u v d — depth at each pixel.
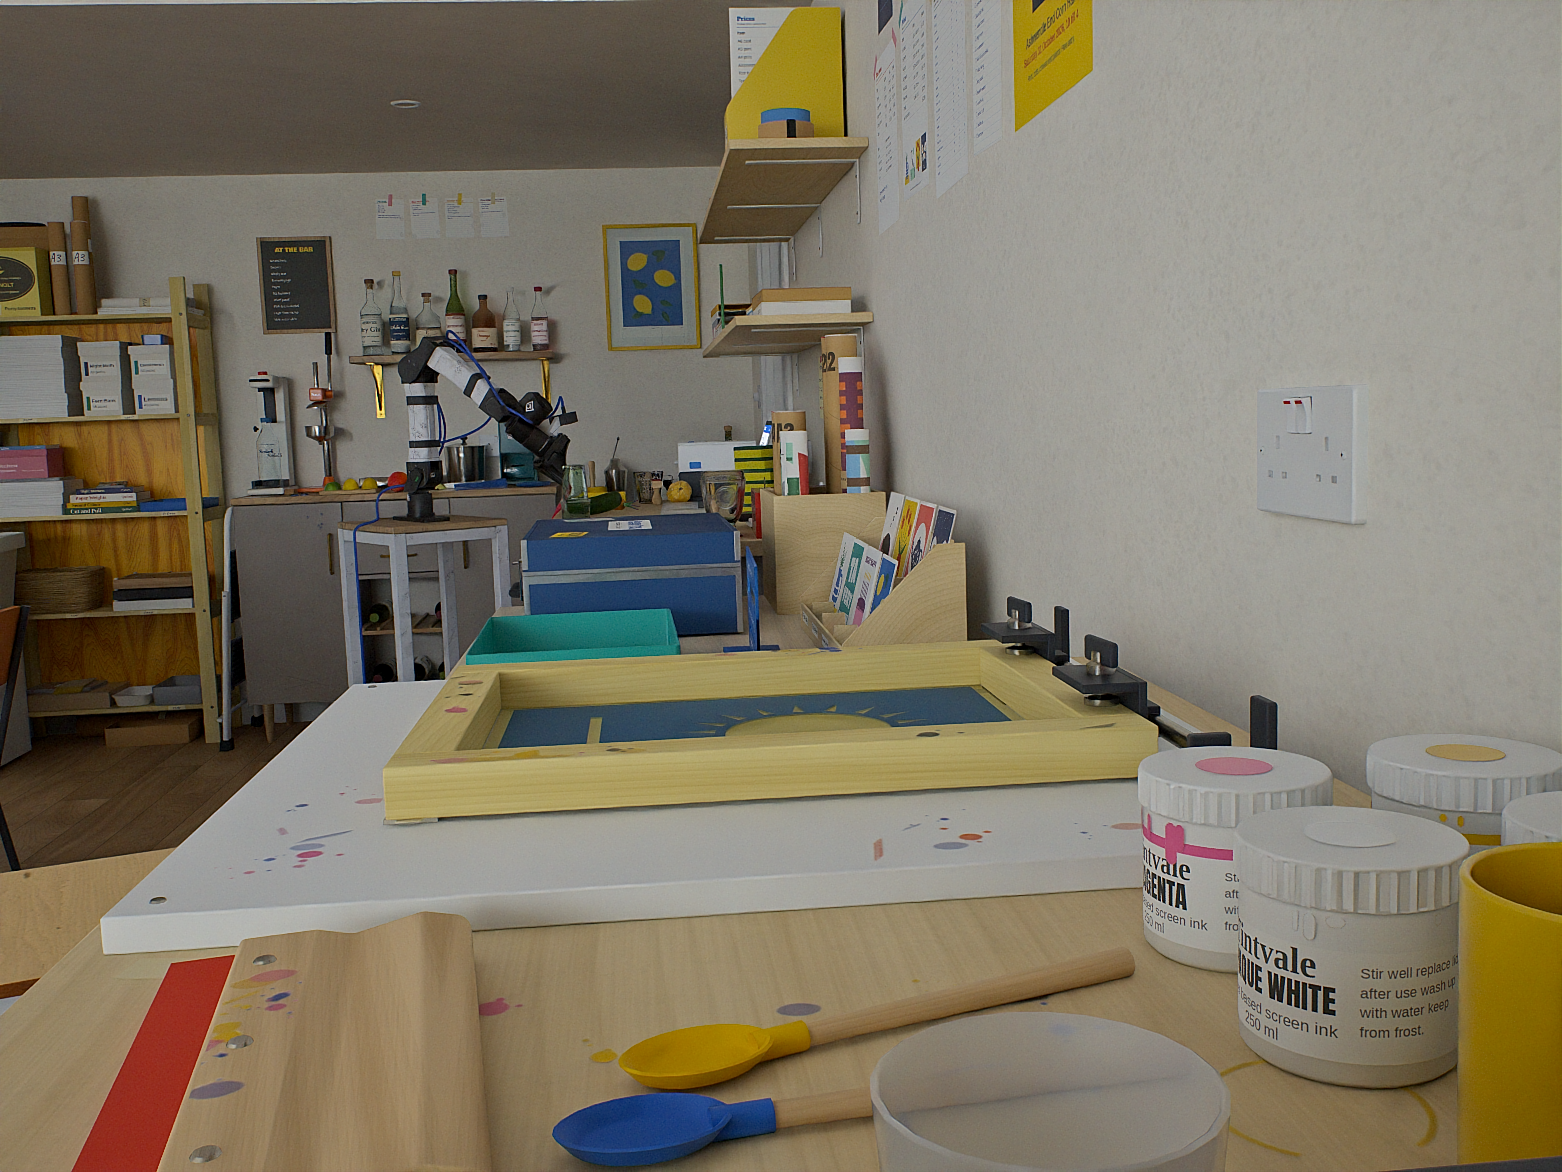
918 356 2.339
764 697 1.125
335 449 5.675
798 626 2.338
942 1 2.045
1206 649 1.180
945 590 1.829
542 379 5.717
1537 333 0.728
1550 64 0.708
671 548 2.243
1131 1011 0.577
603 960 0.650
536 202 5.644
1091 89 1.409
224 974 0.607
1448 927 0.504
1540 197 0.720
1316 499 0.955
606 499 3.676
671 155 5.420
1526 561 0.745
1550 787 0.611
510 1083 0.532
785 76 2.946
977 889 0.714
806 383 3.928
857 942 0.662
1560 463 0.714
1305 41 0.961
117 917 0.676
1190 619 1.212
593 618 2.135
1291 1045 0.514
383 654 5.753
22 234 5.313
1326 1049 0.506
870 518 2.474
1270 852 0.514
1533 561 0.739
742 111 2.945
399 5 3.369
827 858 0.728
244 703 5.592
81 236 5.244
